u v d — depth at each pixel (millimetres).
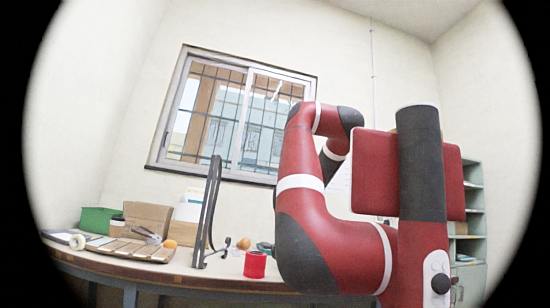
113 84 1193
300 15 2014
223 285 689
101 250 689
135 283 647
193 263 758
